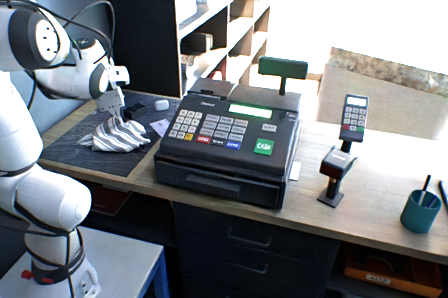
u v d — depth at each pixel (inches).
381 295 44.81
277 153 39.75
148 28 61.63
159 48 63.17
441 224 39.39
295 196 42.43
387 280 44.97
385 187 44.38
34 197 27.32
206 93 46.73
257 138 41.26
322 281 45.07
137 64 66.34
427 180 37.64
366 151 50.92
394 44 82.63
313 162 48.27
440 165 48.67
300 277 44.77
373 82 78.49
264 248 43.68
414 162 49.06
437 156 50.46
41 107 51.73
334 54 81.33
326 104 88.37
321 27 146.94
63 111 56.45
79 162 46.44
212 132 42.00
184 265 50.58
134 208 56.11
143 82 68.20
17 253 52.44
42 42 23.46
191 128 42.59
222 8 87.81
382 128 81.88
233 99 45.66
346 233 37.89
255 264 45.89
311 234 40.09
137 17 61.07
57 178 28.51
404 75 73.75
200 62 84.10
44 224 27.82
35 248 30.66
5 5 25.62
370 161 48.91
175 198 42.57
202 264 49.21
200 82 49.54
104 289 36.94
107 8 61.75
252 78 147.06
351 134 45.79
